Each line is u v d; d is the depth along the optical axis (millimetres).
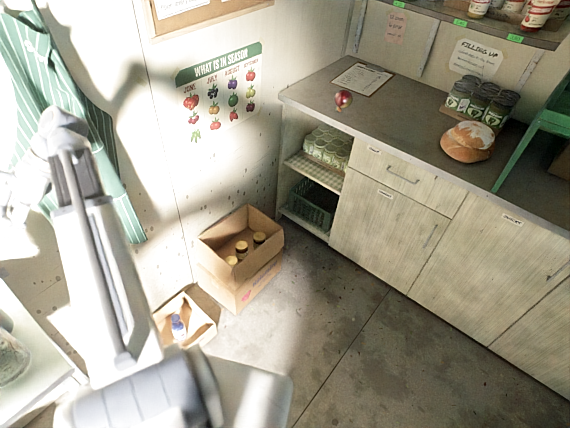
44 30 789
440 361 1772
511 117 1586
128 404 396
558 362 1503
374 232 1779
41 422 1488
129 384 410
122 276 487
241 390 584
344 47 1967
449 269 1606
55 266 1193
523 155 1442
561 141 1532
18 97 817
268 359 1723
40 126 653
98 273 455
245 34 1342
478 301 1599
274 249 1795
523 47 1477
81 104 899
